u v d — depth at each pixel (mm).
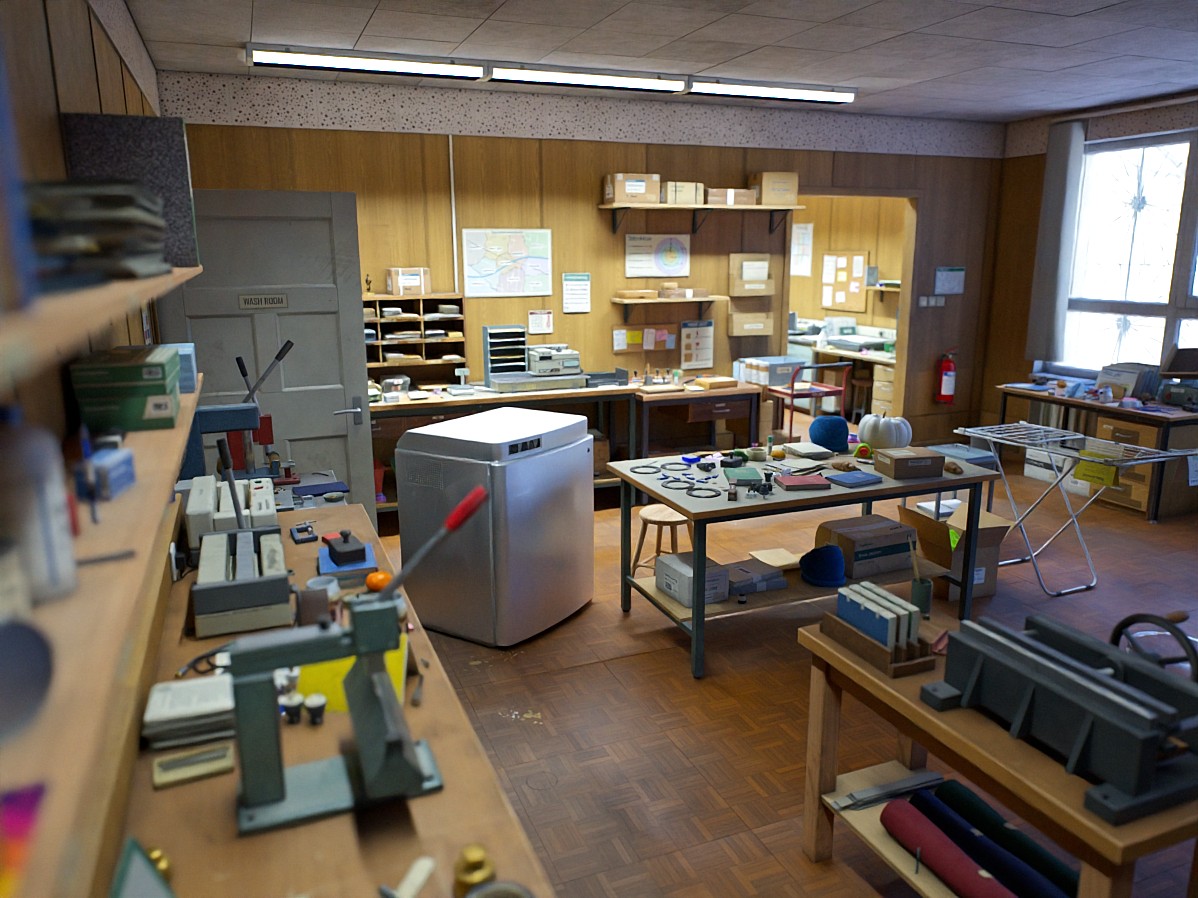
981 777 1960
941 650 2334
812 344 9308
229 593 2038
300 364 4169
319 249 4101
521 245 6177
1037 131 7265
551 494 4028
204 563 2169
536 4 3825
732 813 2835
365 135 5659
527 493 3894
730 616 4352
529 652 3975
